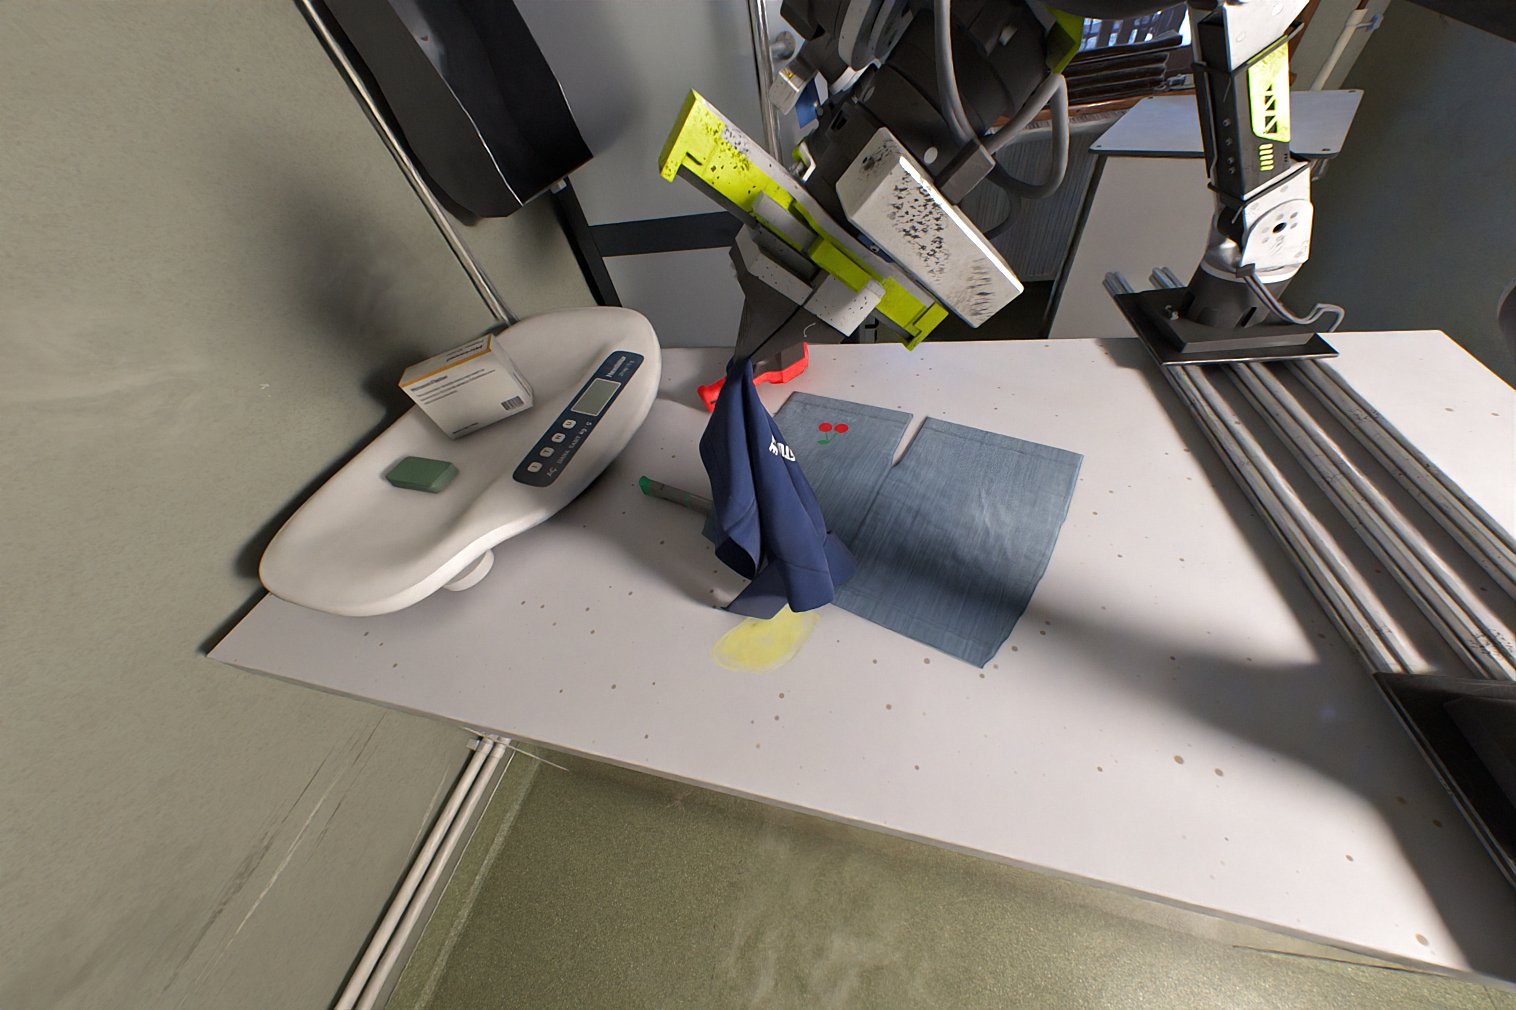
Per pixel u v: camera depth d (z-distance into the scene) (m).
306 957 0.767
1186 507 0.492
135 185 0.546
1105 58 1.639
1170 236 1.122
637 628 0.507
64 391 0.509
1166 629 0.417
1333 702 0.362
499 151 0.952
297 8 0.677
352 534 0.594
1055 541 0.490
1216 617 0.417
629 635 0.503
